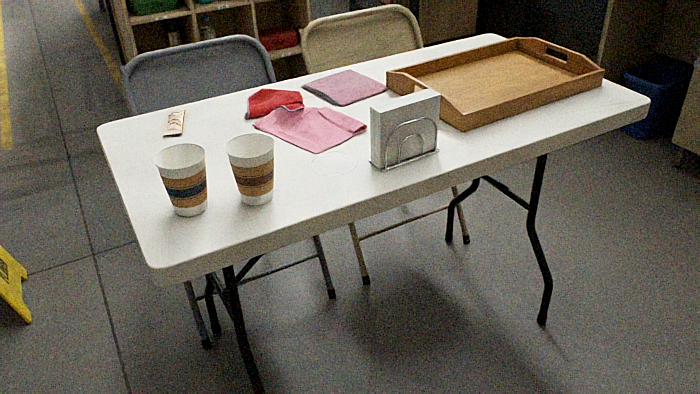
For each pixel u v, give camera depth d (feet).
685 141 7.745
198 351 5.659
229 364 5.513
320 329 5.849
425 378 5.302
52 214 7.721
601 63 8.791
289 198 3.531
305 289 6.347
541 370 5.328
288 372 5.412
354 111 4.515
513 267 6.530
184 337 5.818
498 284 6.307
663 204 7.440
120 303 6.256
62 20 15.334
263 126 4.313
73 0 17.032
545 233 7.024
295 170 3.804
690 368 5.278
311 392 5.216
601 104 4.477
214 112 4.588
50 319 6.085
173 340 5.789
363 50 6.371
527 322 5.830
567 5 11.082
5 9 16.514
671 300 6.009
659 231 6.978
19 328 5.988
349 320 5.939
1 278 5.932
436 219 7.339
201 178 3.301
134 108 5.307
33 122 10.129
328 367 5.446
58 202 7.961
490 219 7.299
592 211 7.366
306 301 6.191
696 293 6.079
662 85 8.192
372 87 4.787
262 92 4.701
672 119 8.871
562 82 4.494
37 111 10.512
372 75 5.112
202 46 5.538
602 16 10.454
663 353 5.436
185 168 3.173
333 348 5.637
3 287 5.853
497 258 6.669
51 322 6.048
